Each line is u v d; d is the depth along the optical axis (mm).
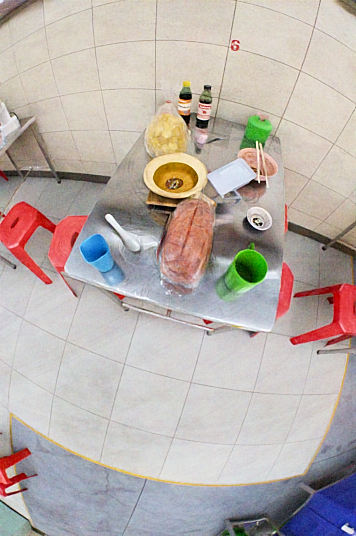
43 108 852
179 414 1046
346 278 1394
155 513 668
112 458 892
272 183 688
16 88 619
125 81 708
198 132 771
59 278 1294
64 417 972
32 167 1397
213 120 817
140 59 576
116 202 624
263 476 835
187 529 551
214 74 611
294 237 1487
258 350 1197
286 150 886
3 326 1139
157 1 218
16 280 1267
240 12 234
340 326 825
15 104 758
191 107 820
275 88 582
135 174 667
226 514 653
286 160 946
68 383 1064
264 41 361
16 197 1529
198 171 594
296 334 1234
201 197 533
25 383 1019
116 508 658
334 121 586
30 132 1056
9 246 881
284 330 1243
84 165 1394
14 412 910
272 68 487
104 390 1073
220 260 573
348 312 840
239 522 529
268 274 566
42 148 1170
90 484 758
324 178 935
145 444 957
